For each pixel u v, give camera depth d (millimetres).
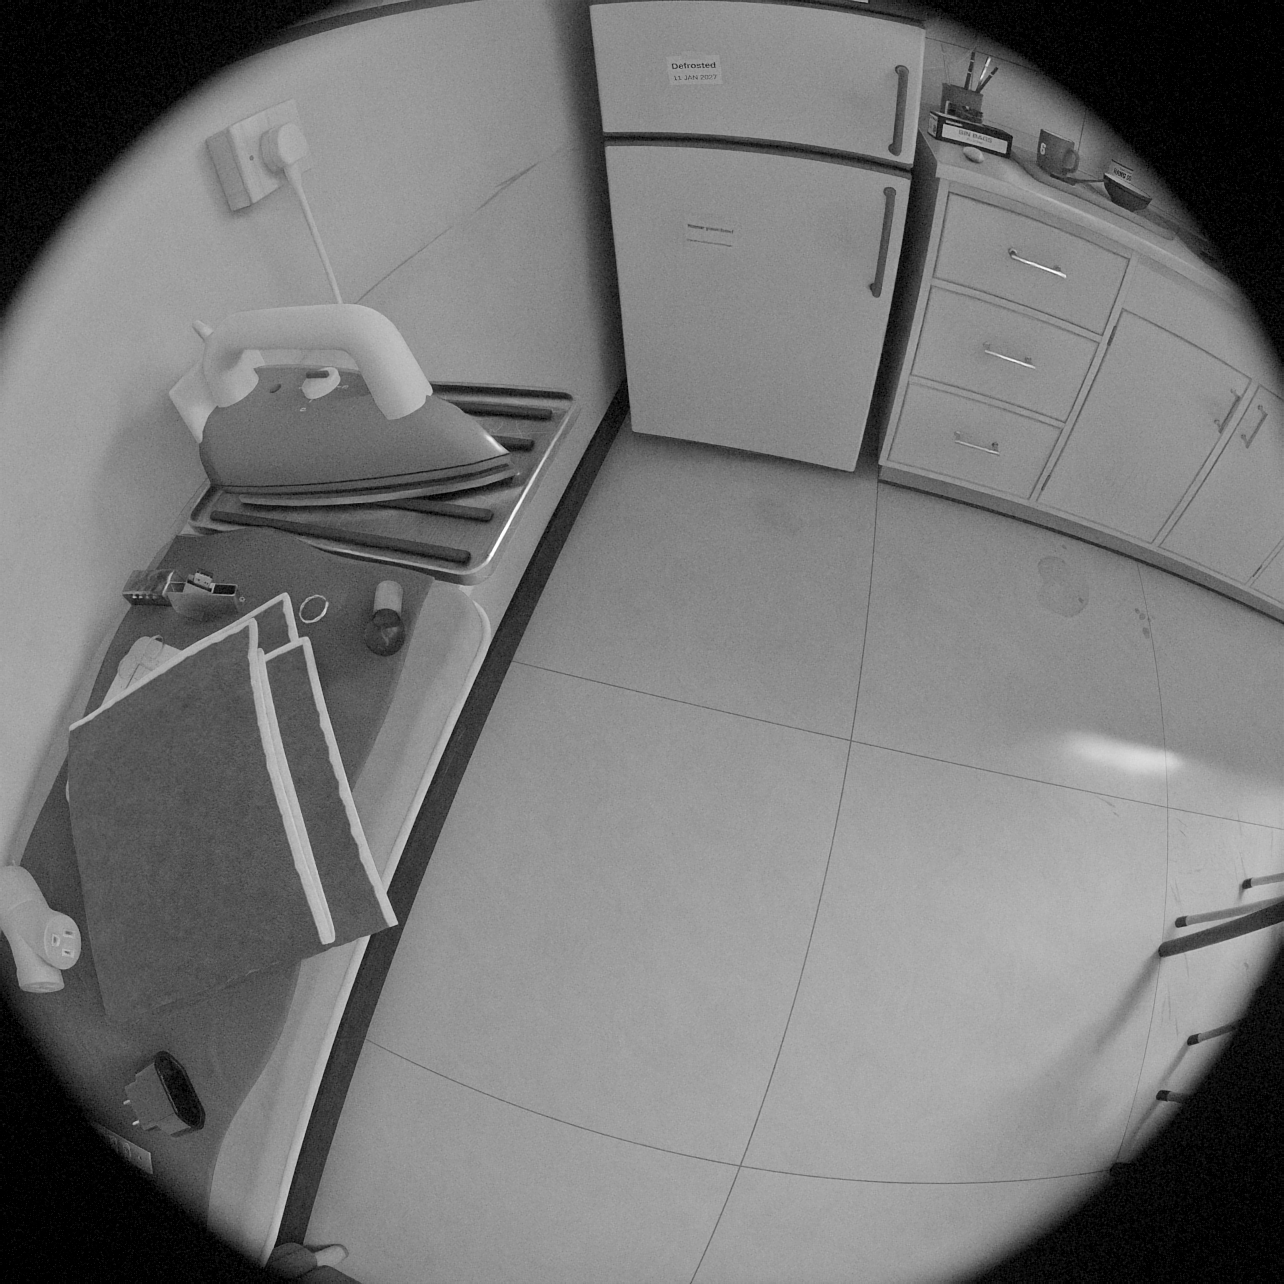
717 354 1247
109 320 305
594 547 1417
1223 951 782
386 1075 874
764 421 1366
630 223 1022
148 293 331
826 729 1160
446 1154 797
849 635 1258
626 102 788
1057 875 958
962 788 1072
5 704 293
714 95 741
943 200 782
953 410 1162
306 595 355
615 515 1462
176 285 355
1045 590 1280
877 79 622
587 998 945
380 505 405
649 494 1489
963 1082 792
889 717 1160
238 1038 223
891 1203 690
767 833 1070
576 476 1399
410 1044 906
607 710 1213
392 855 290
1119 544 1296
